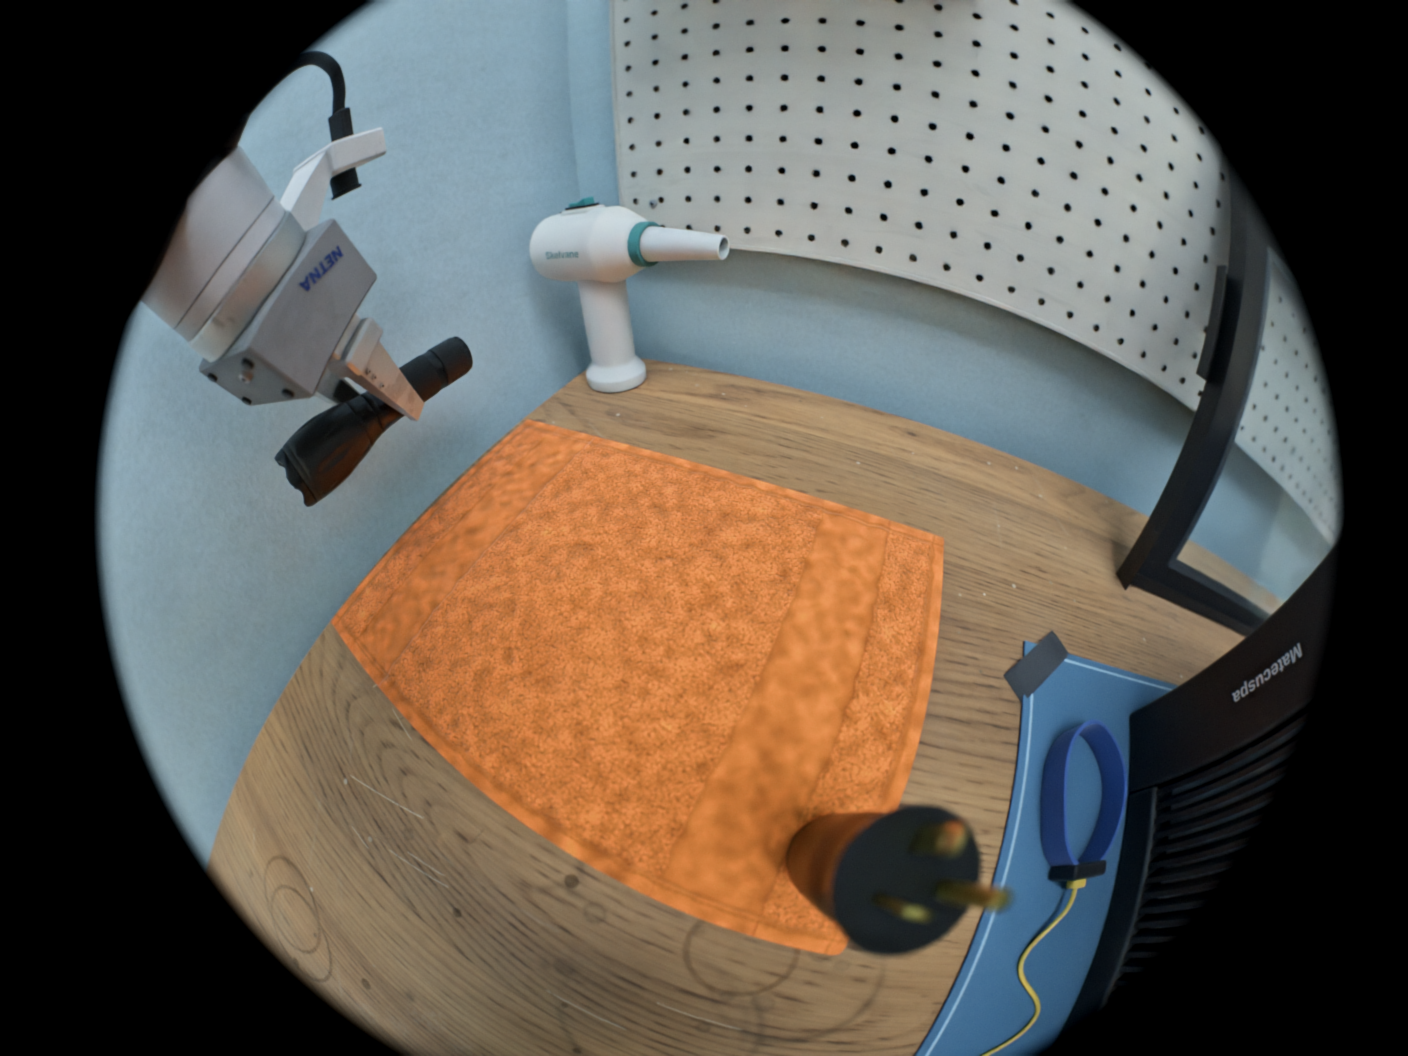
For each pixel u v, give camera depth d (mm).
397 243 167
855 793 131
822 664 171
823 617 187
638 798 131
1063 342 220
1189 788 65
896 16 90
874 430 297
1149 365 169
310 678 147
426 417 250
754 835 122
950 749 142
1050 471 271
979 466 271
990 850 106
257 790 85
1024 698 151
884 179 190
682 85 178
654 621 187
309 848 79
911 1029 51
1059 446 278
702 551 215
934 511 239
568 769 137
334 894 68
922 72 119
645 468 260
